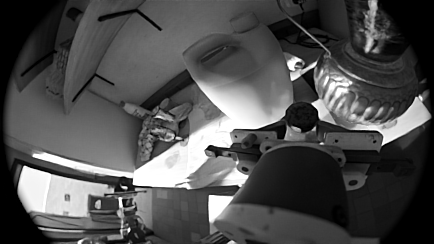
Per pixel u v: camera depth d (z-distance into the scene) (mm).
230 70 158
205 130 452
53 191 1270
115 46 399
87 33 158
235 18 131
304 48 358
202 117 495
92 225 919
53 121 340
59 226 479
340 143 61
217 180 332
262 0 293
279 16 353
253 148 97
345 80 131
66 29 213
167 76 635
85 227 774
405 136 372
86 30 145
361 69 104
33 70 190
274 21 378
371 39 63
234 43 148
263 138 96
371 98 103
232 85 171
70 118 433
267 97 207
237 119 269
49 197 1103
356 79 116
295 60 300
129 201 337
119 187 348
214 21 385
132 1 195
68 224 653
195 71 169
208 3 309
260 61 150
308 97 288
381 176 432
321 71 176
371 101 105
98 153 527
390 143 463
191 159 425
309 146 53
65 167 858
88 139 501
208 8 329
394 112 82
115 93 675
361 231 323
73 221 806
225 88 176
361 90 113
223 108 234
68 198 1524
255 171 56
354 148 55
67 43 183
